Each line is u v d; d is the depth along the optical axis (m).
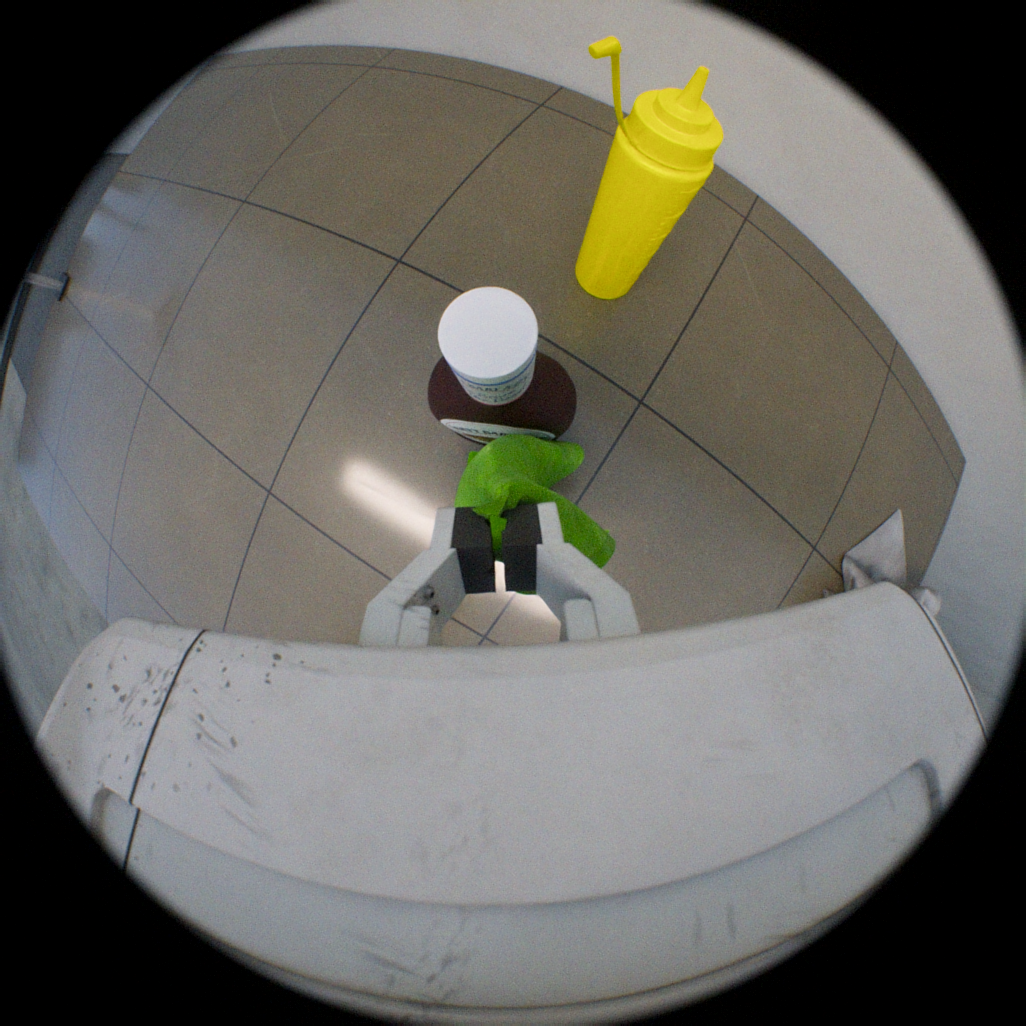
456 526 0.090
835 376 0.351
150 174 0.317
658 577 0.392
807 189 0.281
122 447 0.390
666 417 0.368
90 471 0.398
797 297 0.340
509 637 0.405
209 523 0.400
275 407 0.377
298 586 0.406
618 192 0.187
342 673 0.050
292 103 0.308
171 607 0.422
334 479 0.387
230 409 0.379
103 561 0.420
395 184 0.337
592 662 0.052
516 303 0.134
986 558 0.477
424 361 0.367
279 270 0.354
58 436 0.392
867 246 0.283
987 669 0.786
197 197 0.332
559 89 0.307
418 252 0.350
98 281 0.348
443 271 0.353
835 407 0.357
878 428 0.357
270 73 0.289
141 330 0.364
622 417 0.370
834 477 0.369
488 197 0.339
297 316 0.362
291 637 0.416
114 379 0.375
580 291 0.353
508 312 0.135
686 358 0.359
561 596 0.082
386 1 0.200
